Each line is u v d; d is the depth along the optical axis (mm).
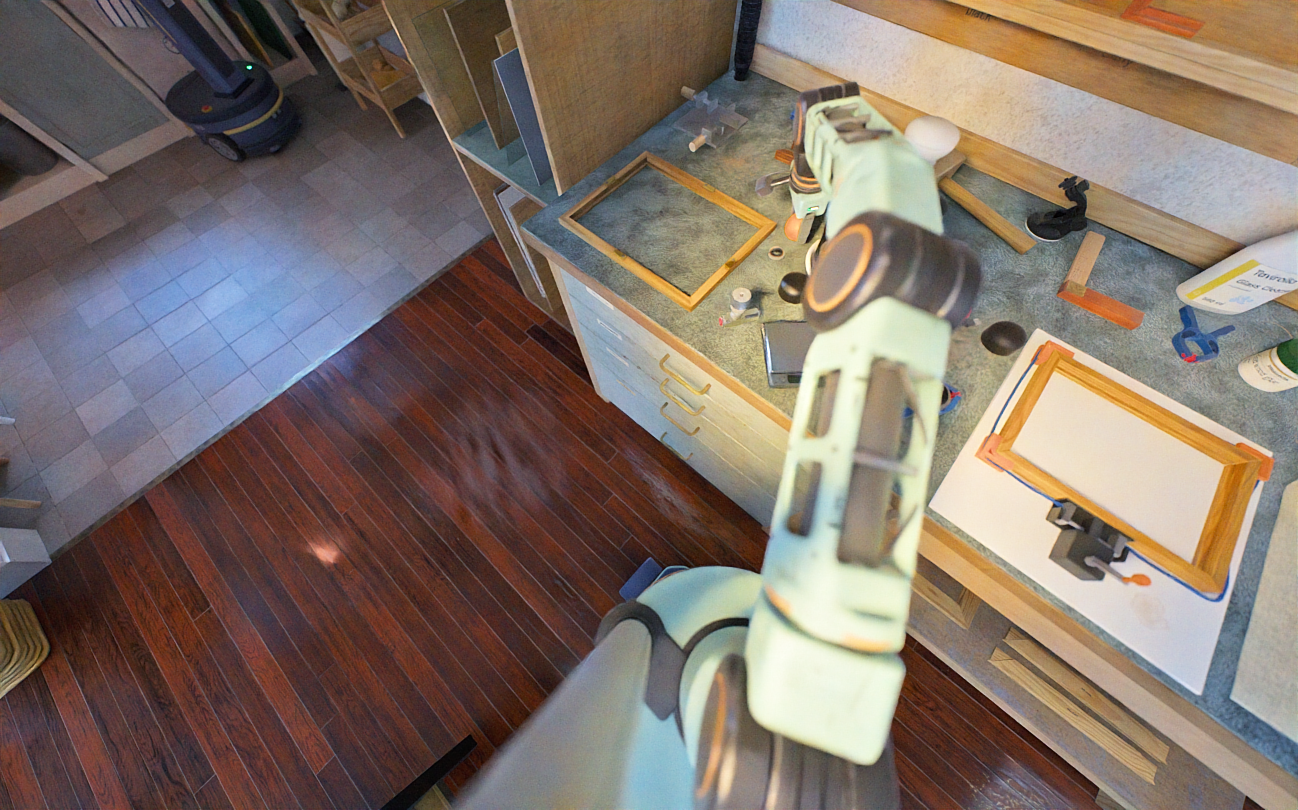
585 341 1133
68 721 1216
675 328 711
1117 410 625
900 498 590
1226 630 509
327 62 2632
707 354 688
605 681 211
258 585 1358
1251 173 654
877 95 885
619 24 751
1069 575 533
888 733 291
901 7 775
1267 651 499
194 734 1197
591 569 1356
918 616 1087
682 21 858
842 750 263
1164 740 970
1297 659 495
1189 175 698
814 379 342
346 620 1310
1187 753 960
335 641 1286
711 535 1391
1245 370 644
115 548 1418
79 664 1276
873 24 833
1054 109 748
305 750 1175
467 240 1971
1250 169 651
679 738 454
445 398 1627
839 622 260
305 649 1279
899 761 1135
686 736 379
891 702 260
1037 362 654
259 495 1483
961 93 818
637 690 246
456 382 1655
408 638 1285
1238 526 534
